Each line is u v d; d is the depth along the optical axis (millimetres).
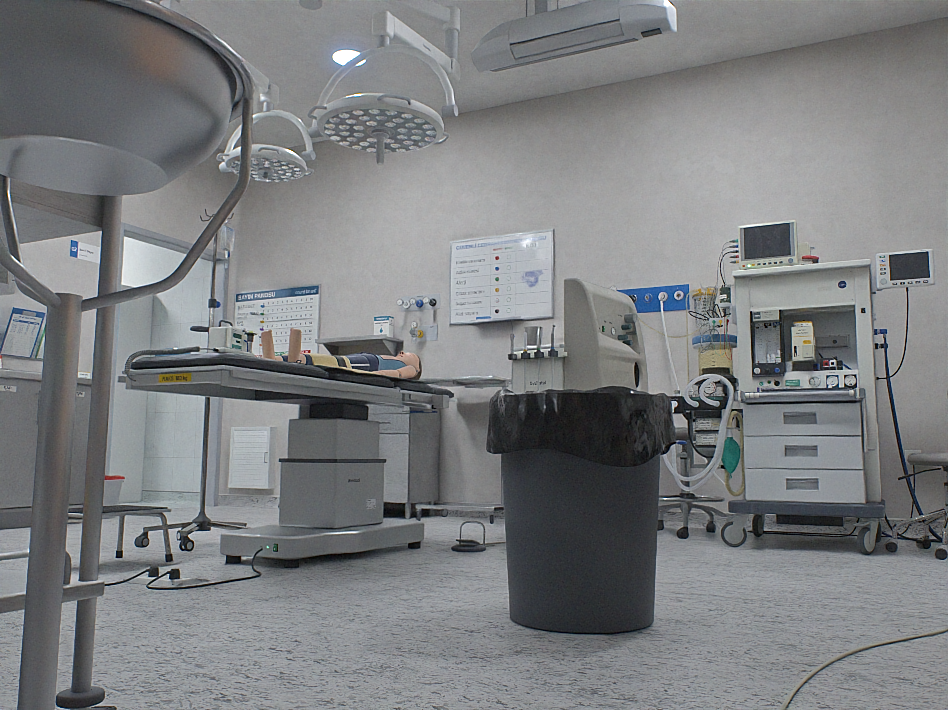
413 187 6465
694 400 4405
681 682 1631
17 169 844
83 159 814
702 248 5398
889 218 4920
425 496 5864
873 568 3336
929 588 2834
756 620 2256
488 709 1448
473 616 2280
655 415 2134
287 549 3191
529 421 2113
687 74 5579
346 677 1648
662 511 4936
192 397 7247
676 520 5267
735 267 5289
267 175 4335
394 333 6387
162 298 7553
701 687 1597
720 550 3934
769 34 5128
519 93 5993
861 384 4210
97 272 5952
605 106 5819
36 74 720
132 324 7367
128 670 1688
